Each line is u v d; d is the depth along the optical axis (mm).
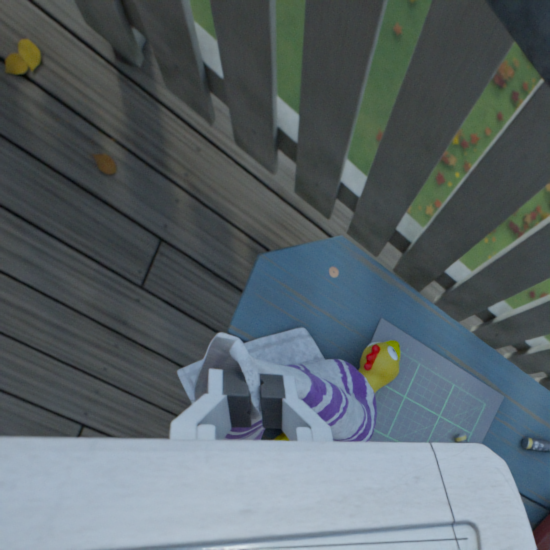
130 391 909
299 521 108
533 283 734
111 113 765
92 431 907
